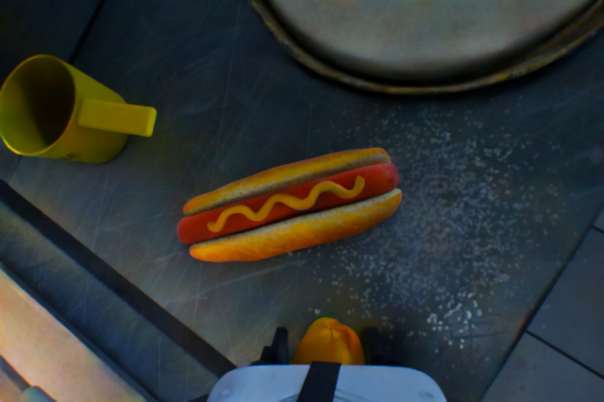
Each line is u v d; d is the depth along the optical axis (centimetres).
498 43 27.0
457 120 28.8
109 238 36.0
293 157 31.9
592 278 103.0
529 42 26.7
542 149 27.1
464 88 27.0
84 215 36.9
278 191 27.4
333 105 31.4
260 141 32.8
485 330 27.0
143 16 37.2
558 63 27.3
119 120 29.4
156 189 35.1
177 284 33.7
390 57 28.8
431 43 28.4
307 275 30.7
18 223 39.0
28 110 34.5
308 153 31.6
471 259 27.7
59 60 31.0
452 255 28.0
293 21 31.2
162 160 35.2
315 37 30.6
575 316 103.3
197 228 28.1
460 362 27.3
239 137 33.4
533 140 27.3
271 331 31.1
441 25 28.4
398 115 30.0
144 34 37.0
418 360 28.0
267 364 23.2
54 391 35.6
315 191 25.8
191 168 34.3
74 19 37.4
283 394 17.6
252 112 33.3
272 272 31.5
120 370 33.3
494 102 28.2
